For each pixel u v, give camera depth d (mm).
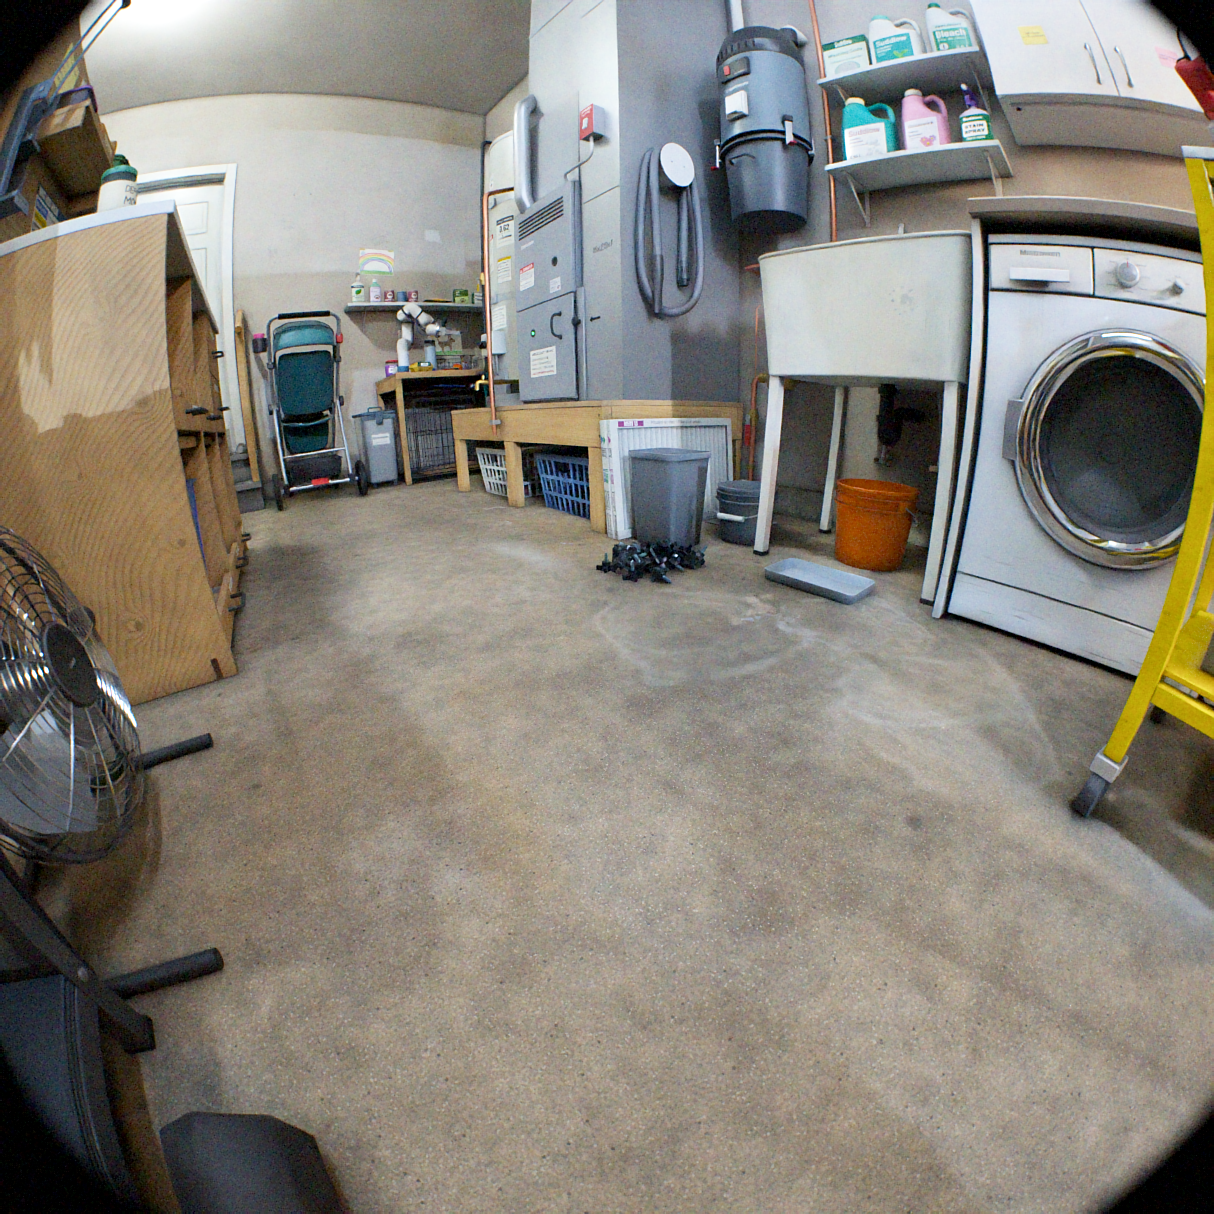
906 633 921
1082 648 742
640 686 777
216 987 269
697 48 1242
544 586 1210
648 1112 231
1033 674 735
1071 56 409
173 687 701
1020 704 657
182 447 729
